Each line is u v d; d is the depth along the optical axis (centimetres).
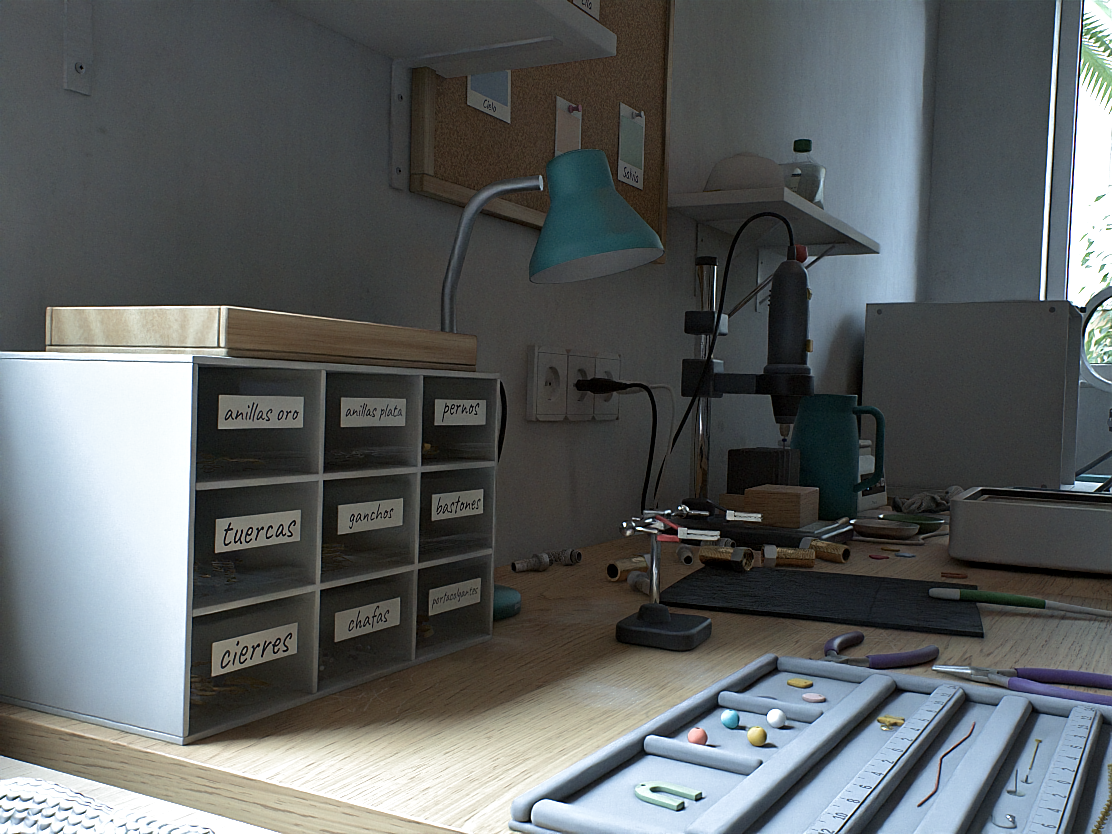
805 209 153.2
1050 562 118.3
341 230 93.5
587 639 80.4
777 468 155.3
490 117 110.7
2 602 60.8
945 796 47.1
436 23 88.5
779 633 84.7
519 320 119.8
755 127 184.4
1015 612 97.0
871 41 250.0
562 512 130.3
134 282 75.1
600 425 138.2
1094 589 111.1
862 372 256.9
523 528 122.4
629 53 138.0
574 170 83.6
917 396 236.9
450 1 83.5
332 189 92.3
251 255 84.5
